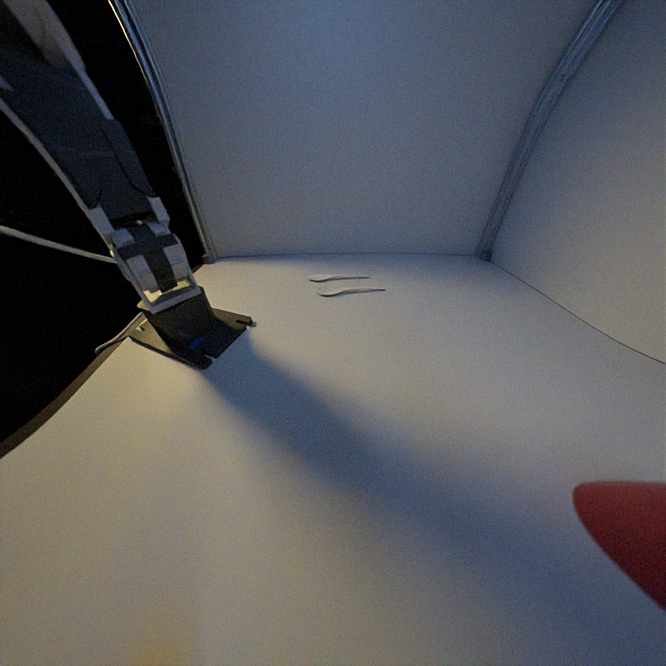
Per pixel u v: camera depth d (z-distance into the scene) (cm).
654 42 28.9
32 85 14.0
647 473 15.8
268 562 12.5
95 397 22.9
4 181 155.5
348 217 58.1
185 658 9.4
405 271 54.0
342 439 20.2
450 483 16.5
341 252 65.5
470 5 31.0
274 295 43.6
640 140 28.5
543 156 40.8
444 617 10.2
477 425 20.7
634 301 28.8
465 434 20.0
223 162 46.7
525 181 46.4
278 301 41.7
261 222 57.8
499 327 34.6
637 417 19.8
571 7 32.5
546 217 42.4
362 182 51.9
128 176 18.7
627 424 19.2
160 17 30.5
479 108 40.0
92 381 24.9
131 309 180.8
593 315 34.4
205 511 14.9
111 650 9.8
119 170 18.2
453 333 33.4
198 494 15.9
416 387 25.1
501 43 33.6
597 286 33.5
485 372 26.6
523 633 10.0
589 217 33.9
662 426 19.0
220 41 32.2
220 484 16.7
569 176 36.3
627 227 29.3
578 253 36.4
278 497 16.1
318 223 59.0
